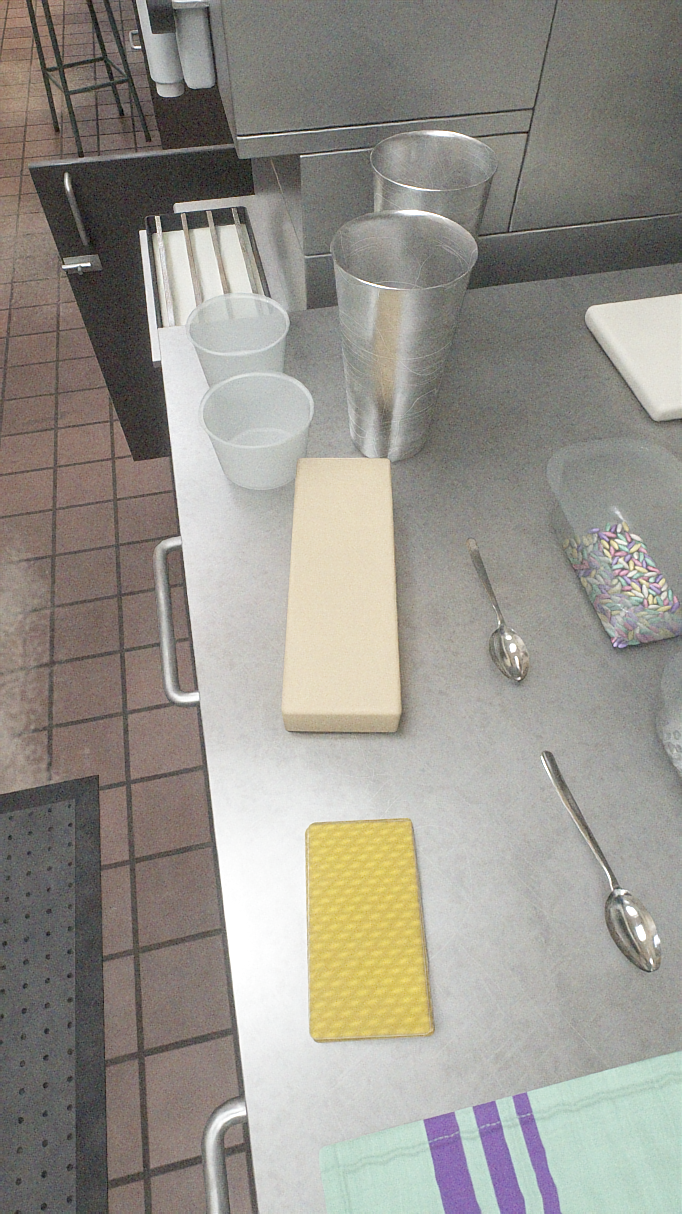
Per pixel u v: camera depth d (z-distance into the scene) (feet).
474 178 1.889
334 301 2.554
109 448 6.157
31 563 5.432
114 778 4.460
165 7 2.049
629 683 1.574
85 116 9.969
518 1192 1.072
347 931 1.215
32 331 7.109
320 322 2.335
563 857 1.358
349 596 1.565
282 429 2.039
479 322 2.340
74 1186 3.299
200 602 1.692
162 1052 3.631
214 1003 3.757
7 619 5.138
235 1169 3.365
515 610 1.684
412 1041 1.185
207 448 1.993
